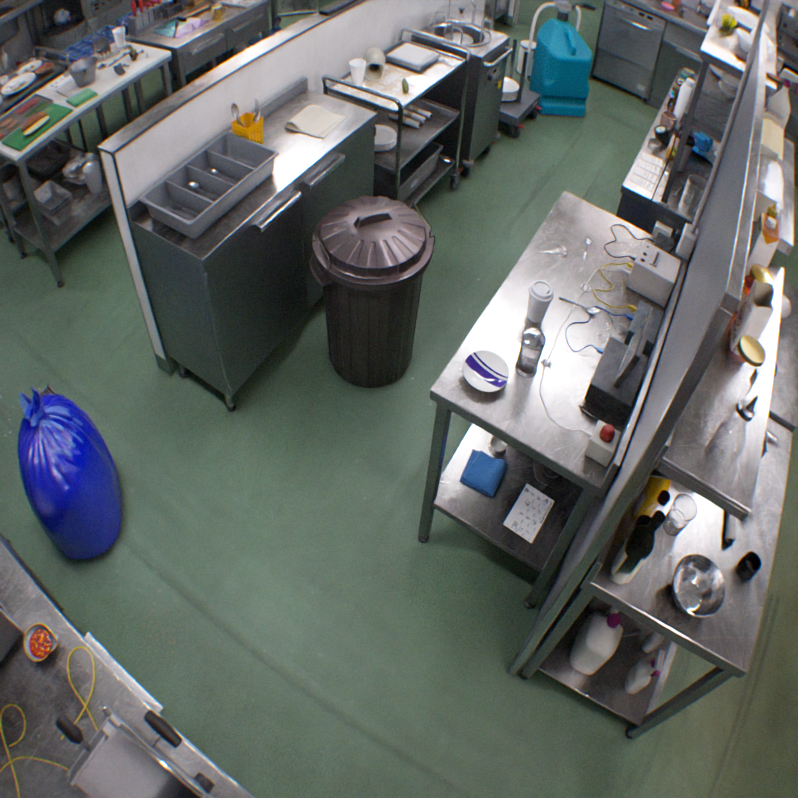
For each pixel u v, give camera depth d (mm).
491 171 4167
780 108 1843
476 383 1888
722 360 1335
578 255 2291
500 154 4308
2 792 1122
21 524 2490
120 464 2717
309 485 2720
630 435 1675
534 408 1866
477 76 3490
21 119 2884
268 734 2098
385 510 2669
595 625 1990
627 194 2623
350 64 3019
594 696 2060
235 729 2097
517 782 2027
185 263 2274
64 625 1412
